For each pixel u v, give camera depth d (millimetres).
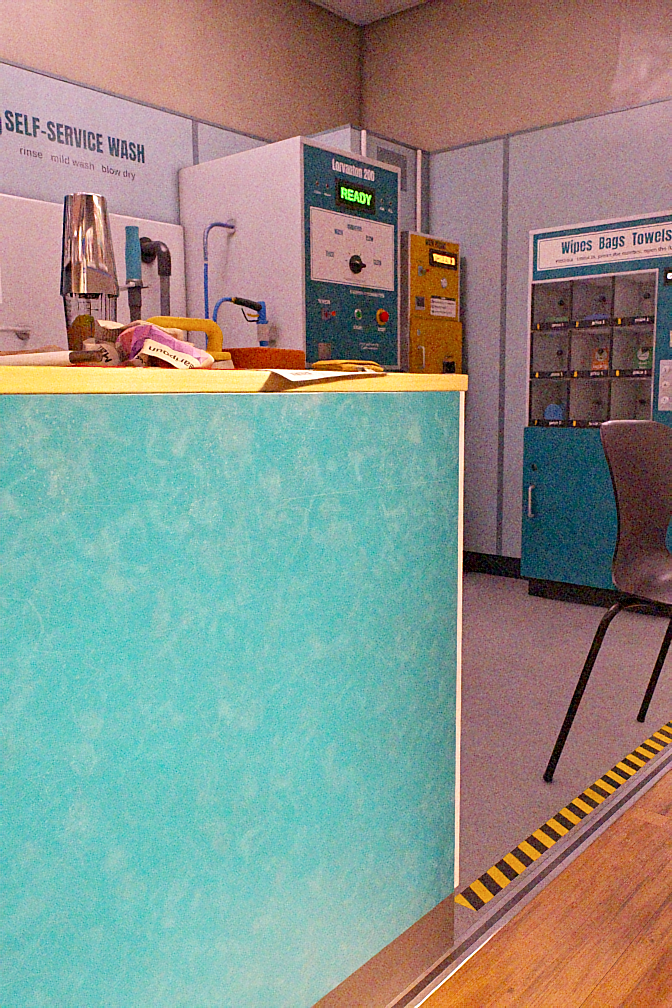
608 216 3494
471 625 3176
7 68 2880
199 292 3434
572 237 3299
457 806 1310
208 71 3532
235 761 933
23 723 735
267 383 928
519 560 3949
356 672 1084
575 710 1845
